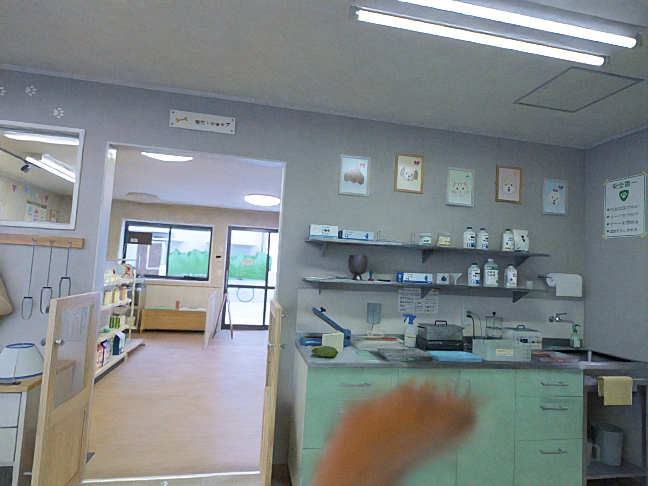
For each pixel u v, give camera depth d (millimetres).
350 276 2592
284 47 1911
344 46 1873
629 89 2129
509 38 1738
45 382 1725
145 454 2608
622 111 2402
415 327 2665
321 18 1673
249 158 2493
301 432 2010
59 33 1900
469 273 2635
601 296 2807
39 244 2214
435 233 2735
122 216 7234
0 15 1781
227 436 2949
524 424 2197
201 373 4580
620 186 2720
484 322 2773
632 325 2569
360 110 2609
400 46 1847
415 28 1596
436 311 2701
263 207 7203
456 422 259
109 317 4884
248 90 2404
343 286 2579
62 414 1888
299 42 1861
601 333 2787
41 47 2038
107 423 3059
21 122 2237
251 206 7164
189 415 3310
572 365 2265
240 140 2496
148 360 5032
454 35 1628
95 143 2321
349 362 1999
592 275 2892
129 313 7147
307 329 2514
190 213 7483
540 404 2225
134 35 1880
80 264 2267
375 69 2070
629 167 2666
